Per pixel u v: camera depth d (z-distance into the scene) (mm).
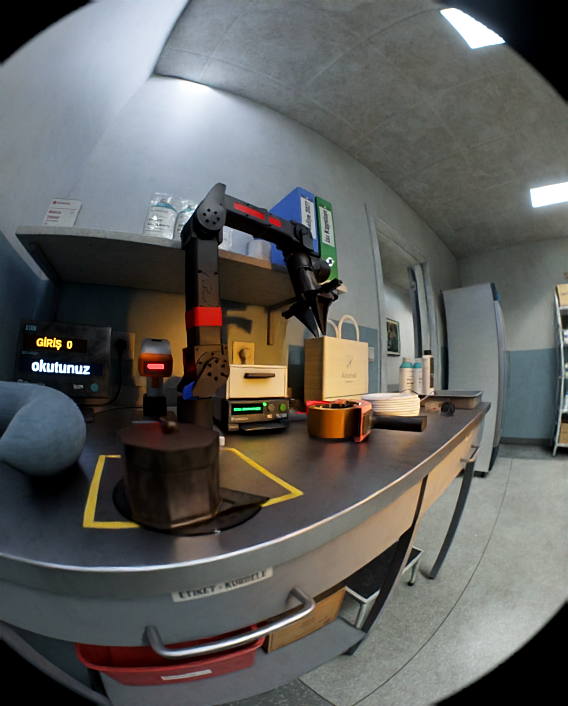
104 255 451
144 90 633
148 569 91
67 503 128
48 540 77
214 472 173
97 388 433
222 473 253
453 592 437
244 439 402
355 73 672
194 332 377
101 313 632
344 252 1225
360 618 432
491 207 1466
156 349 463
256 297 818
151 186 711
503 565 409
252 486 224
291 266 538
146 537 120
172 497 138
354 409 400
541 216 1114
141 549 106
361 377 913
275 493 209
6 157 141
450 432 366
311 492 210
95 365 444
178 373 753
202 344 377
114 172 629
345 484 222
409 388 789
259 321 920
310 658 247
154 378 470
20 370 325
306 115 1101
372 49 445
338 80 758
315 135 1245
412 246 1754
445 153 1104
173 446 146
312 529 151
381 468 255
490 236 1945
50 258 407
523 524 591
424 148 1145
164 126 718
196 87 787
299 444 378
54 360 384
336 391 827
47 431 144
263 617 137
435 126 888
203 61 626
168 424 172
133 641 71
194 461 151
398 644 283
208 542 128
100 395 437
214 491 170
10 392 190
